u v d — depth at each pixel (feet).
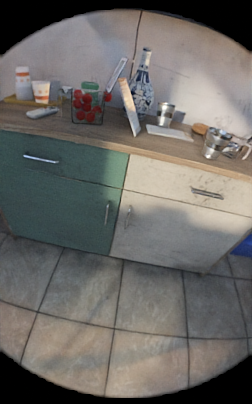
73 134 1.723
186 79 2.406
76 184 2.226
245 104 2.500
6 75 2.533
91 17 1.928
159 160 1.863
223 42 1.960
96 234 2.927
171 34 2.021
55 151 1.927
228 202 2.140
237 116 2.648
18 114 1.918
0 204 2.697
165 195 2.183
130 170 1.991
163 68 2.346
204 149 1.877
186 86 2.472
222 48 2.026
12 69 2.466
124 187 2.170
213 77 2.326
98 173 2.070
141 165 1.930
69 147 1.876
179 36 2.024
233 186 1.970
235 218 2.313
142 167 1.946
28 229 3.085
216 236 2.615
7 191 2.465
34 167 2.112
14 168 2.155
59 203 2.508
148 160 1.878
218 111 2.648
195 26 1.882
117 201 2.348
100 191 2.261
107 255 3.365
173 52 2.183
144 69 2.046
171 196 2.183
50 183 2.264
